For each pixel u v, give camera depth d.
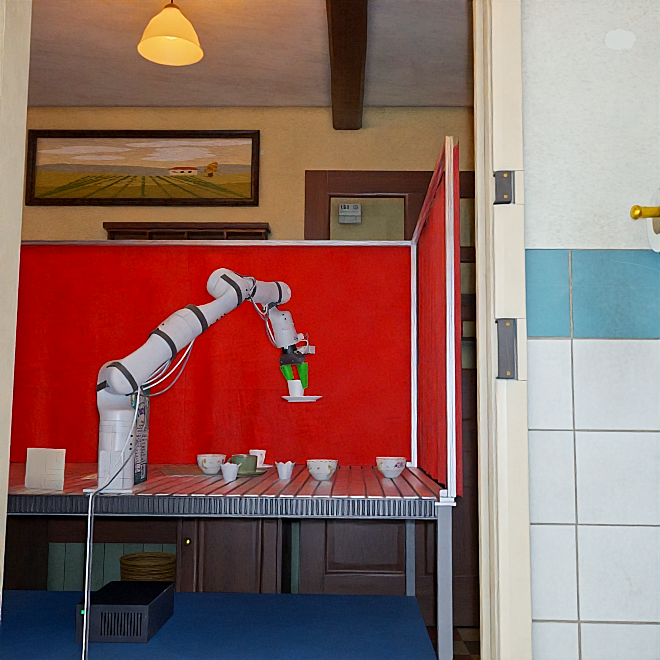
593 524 1.299
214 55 3.616
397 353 3.309
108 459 2.060
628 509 1.299
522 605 1.272
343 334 3.325
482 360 1.372
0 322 1.288
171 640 2.497
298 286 3.356
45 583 3.931
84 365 3.342
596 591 1.286
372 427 3.287
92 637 2.470
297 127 4.195
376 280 3.350
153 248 3.391
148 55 2.840
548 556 1.294
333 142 4.182
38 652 2.365
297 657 2.331
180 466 3.122
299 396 2.604
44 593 3.144
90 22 3.327
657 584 1.285
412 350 3.282
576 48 1.383
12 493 2.034
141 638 2.466
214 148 4.188
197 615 2.811
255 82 3.902
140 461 2.313
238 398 3.320
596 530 1.296
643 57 1.378
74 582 3.973
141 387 2.120
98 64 3.722
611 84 1.375
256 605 2.966
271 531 3.373
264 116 4.206
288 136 4.191
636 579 1.287
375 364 3.314
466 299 4.052
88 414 3.321
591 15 1.389
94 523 3.952
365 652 2.386
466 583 3.591
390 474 2.619
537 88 1.377
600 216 1.350
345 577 3.597
